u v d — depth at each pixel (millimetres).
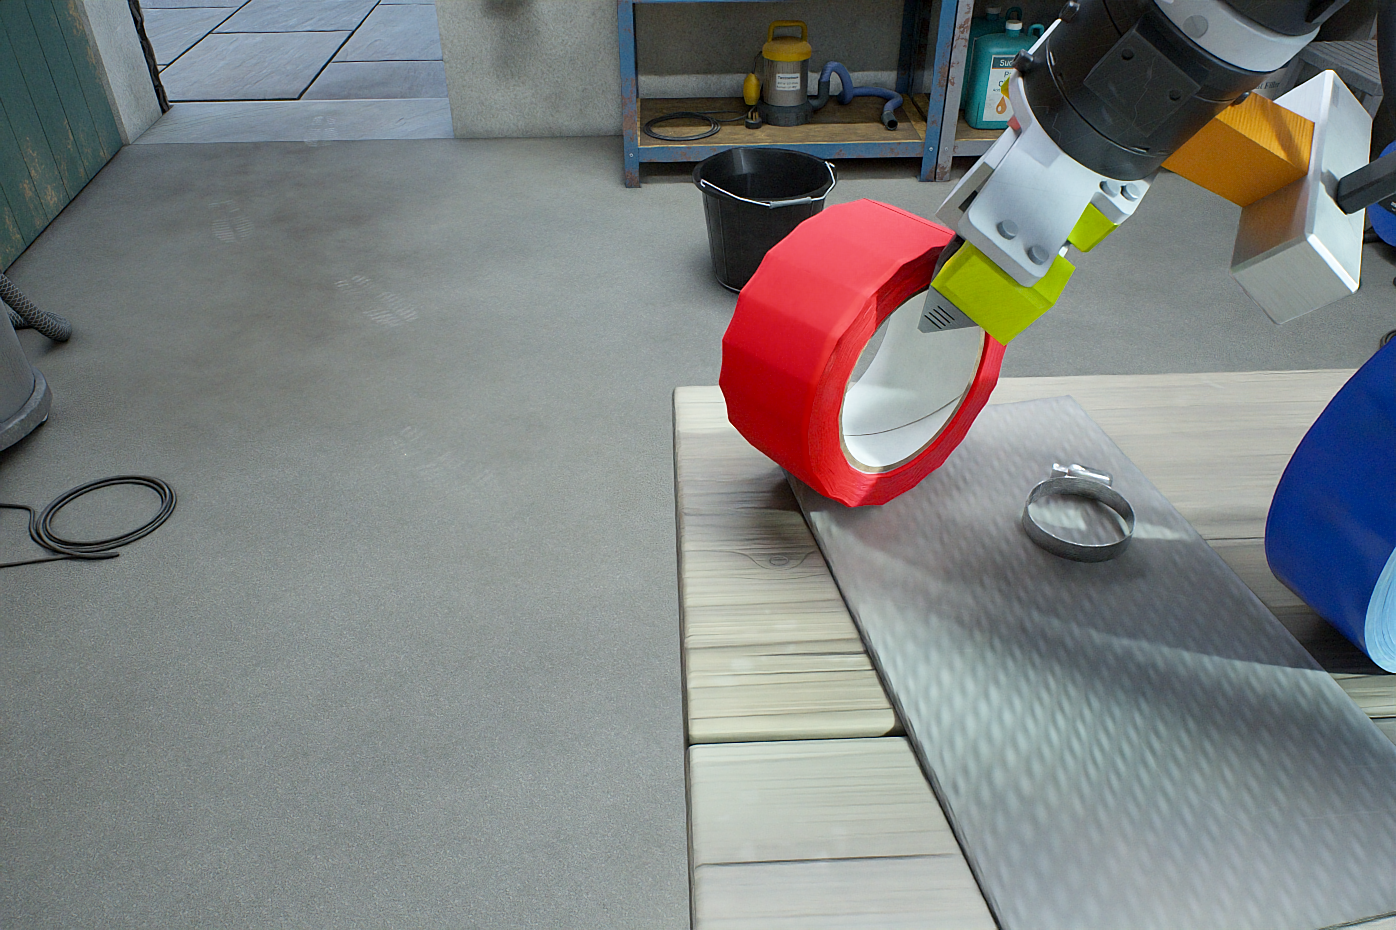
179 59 4161
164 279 2605
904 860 307
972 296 308
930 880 302
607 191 3045
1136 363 2262
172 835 1342
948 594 394
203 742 1460
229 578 1729
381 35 4424
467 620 1649
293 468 1972
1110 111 308
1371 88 2559
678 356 2294
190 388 2199
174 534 1819
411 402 2152
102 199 3015
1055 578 400
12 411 1925
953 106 2964
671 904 1263
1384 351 318
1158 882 299
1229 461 464
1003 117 3073
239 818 1362
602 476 1947
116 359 2295
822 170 2491
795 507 439
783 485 451
